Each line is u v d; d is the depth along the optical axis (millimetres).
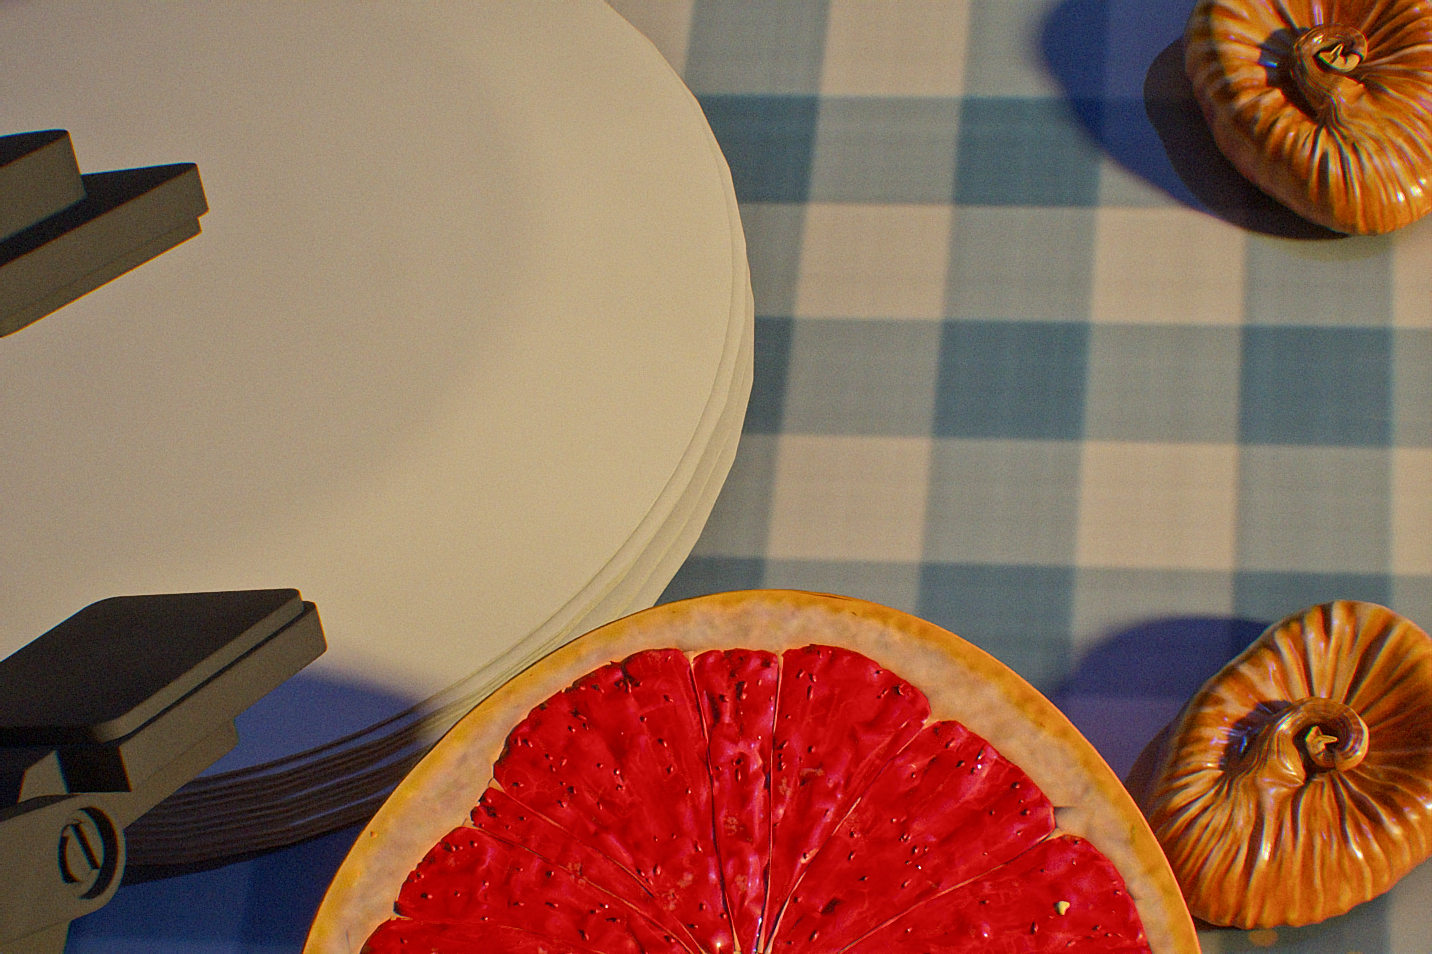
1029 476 580
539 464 555
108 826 409
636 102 597
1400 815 525
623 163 587
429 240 574
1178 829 529
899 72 629
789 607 494
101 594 544
